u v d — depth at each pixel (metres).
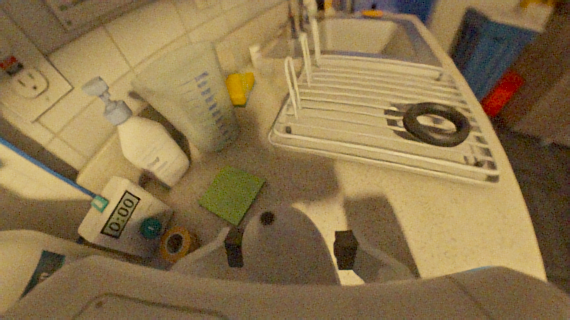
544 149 1.036
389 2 2.962
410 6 2.855
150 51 0.260
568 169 0.883
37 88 0.134
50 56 0.140
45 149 0.157
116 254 0.225
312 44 0.635
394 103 0.312
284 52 0.520
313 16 0.766
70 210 0.180
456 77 0.347
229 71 0.452
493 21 0.758
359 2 3.186
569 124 0.808
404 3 2.860
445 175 0.202
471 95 0.304
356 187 0.233
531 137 1.102
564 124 0.831
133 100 0.258
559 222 0.723
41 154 0.154
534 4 0.693
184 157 0.285
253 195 0.244
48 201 0.155
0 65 0.099
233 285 0.055
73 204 0.183
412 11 2.912
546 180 0.896
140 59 0.248
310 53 0.490
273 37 0.632
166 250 0.195
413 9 2.874
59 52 0.147
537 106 0.874
